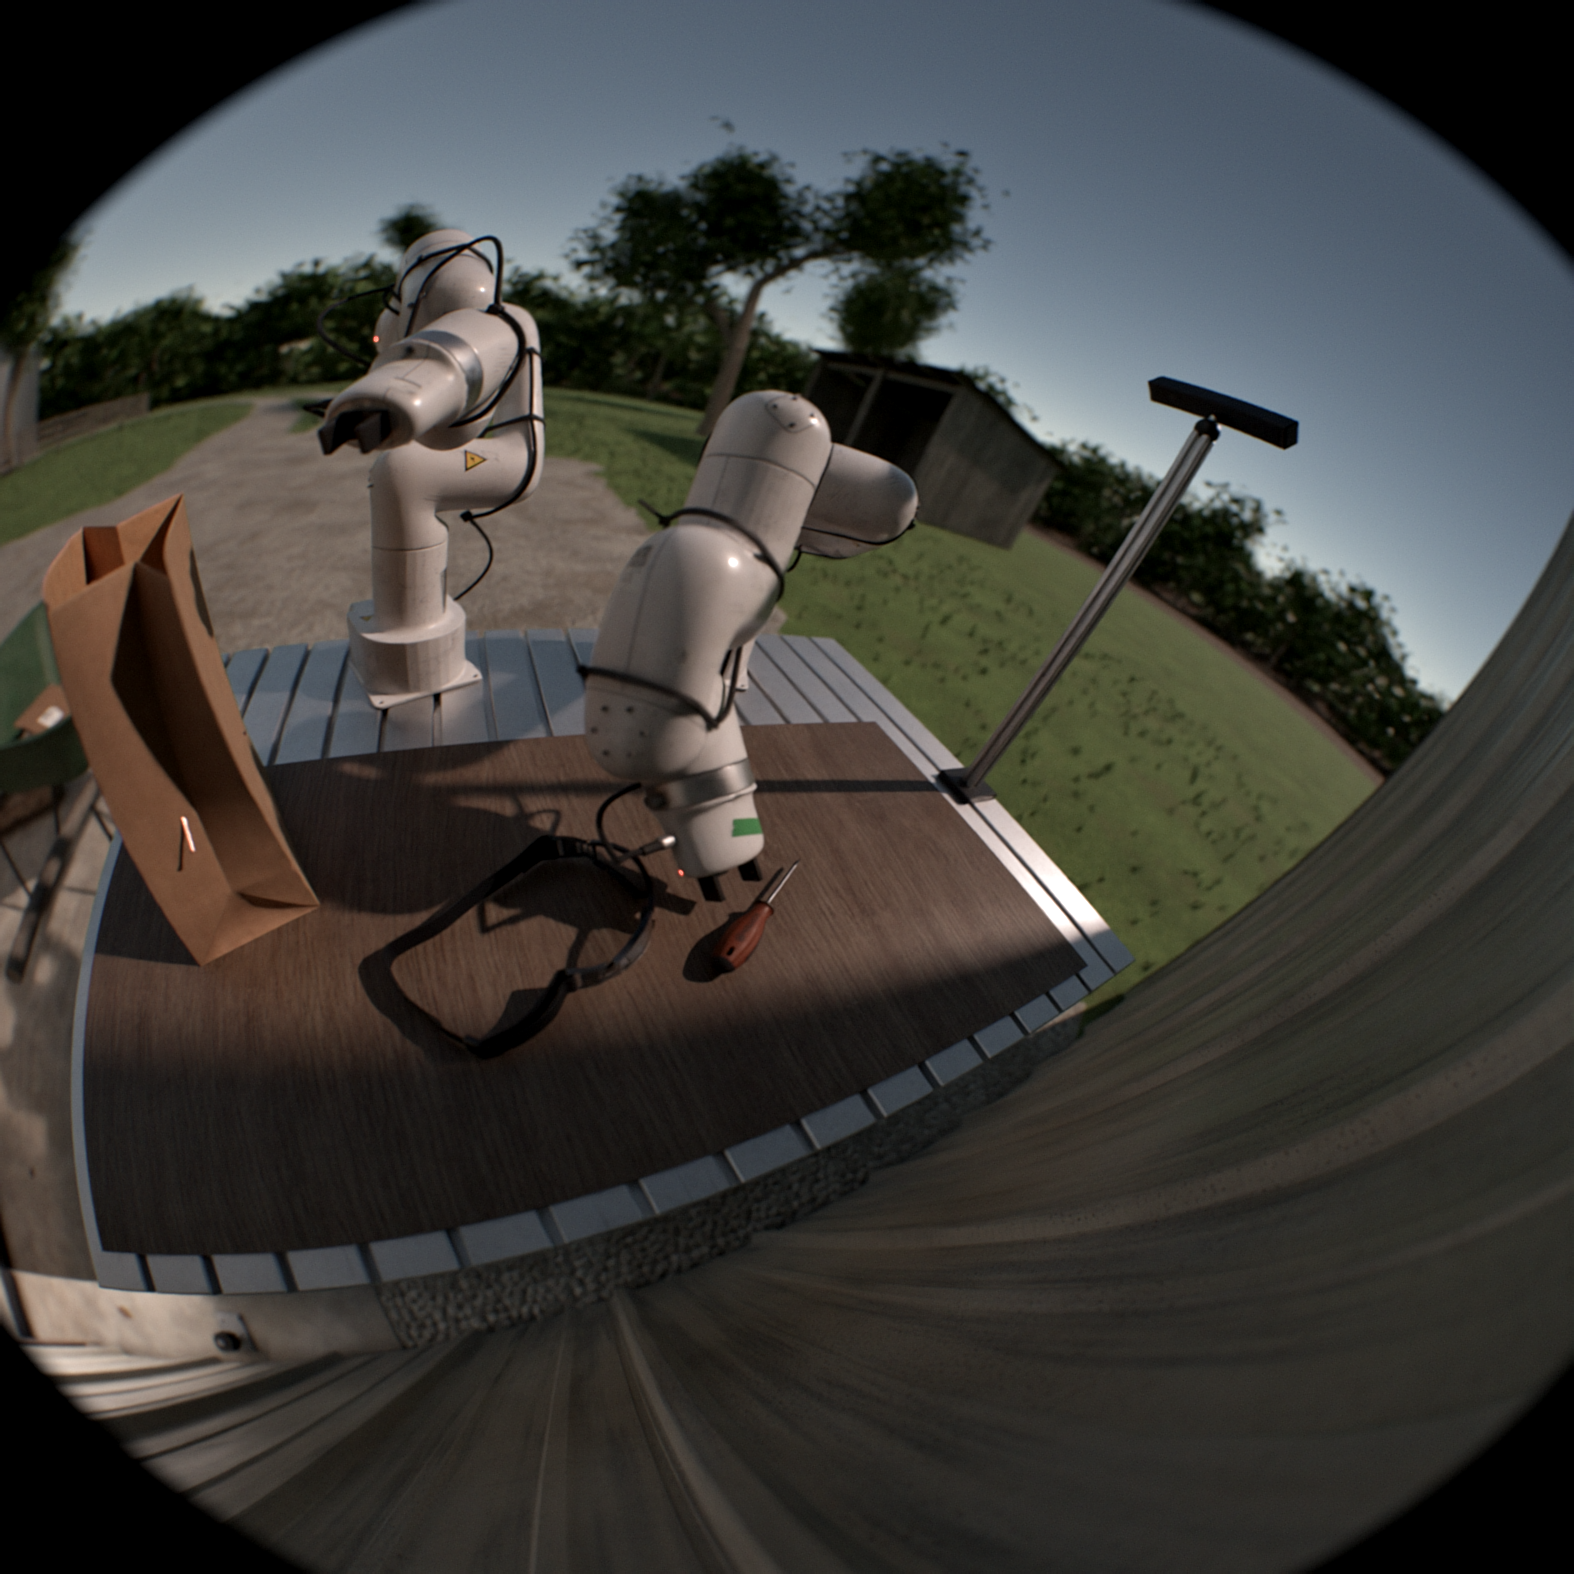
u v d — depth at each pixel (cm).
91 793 59.6
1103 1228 26.7
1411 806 61.3
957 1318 24.2
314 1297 46.2
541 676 59.8
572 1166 26.1
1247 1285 11.9
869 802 61.4
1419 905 29.8
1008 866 61.7
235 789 20.9
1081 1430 8.6
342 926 30.8
